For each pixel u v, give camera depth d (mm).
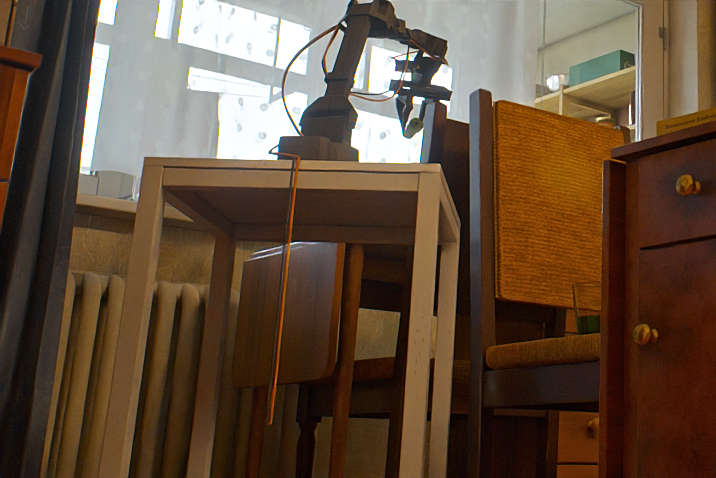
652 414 1699
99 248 2886
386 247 2582
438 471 2140
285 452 2932
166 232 3014
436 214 1846
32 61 1601
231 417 2853
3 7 1640
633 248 1830
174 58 3004
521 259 2337
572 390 2021
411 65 2628
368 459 3282
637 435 1712
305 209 2139
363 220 2231
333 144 2052
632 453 1733
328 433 3213
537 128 2480
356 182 1853
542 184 2436
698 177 1739
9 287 2446
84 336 2651
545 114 2519
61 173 2580
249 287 2705
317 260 2502
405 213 2167
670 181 1780
